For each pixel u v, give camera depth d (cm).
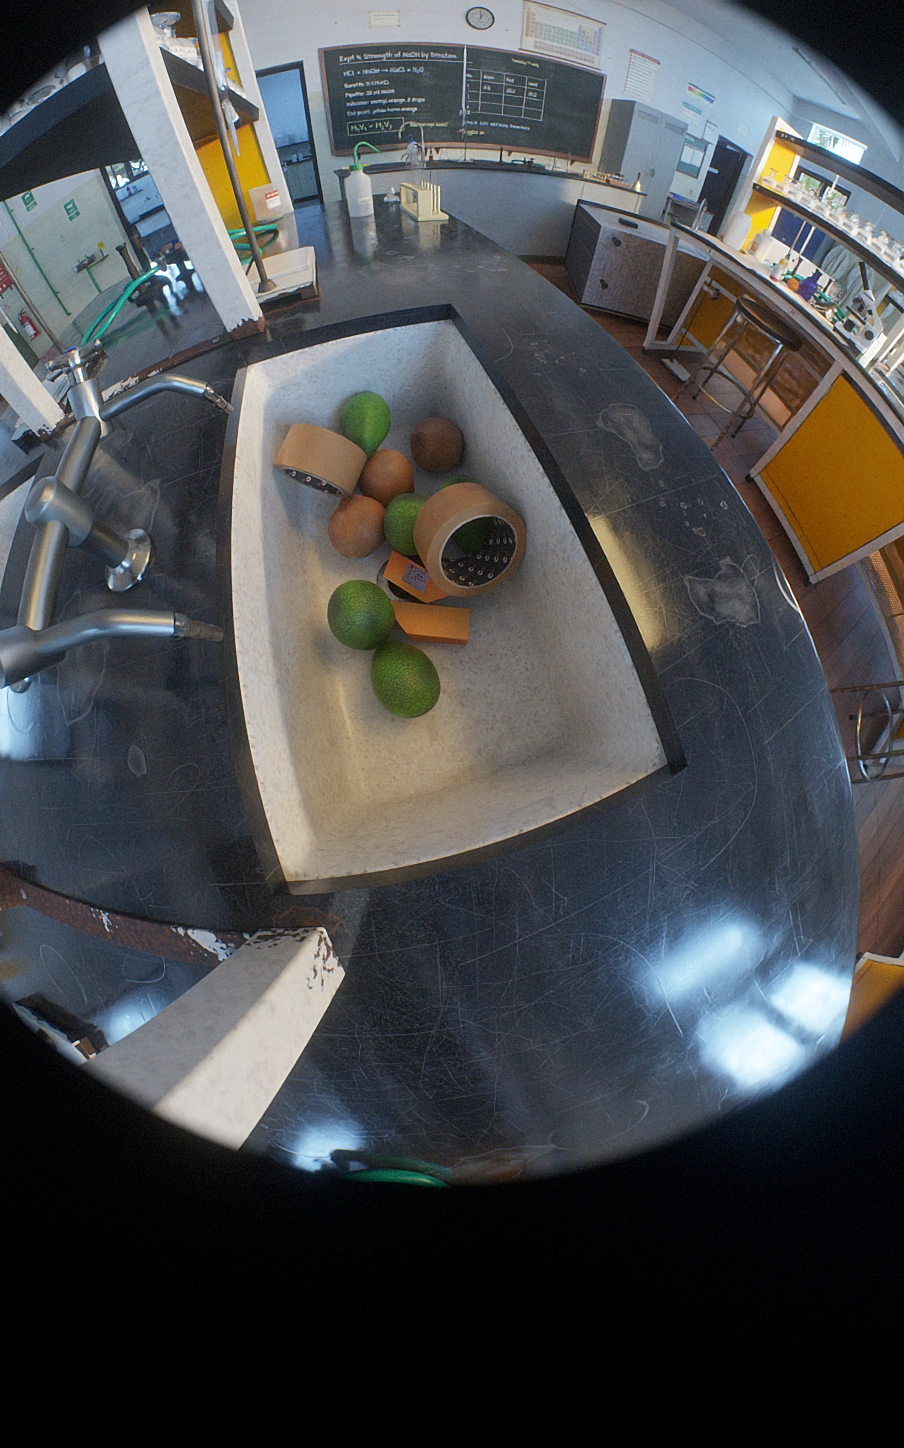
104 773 13.7
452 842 16.8
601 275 154.1
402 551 36.7
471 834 17.4
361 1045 7.3
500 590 40.6
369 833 21.1
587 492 22.8
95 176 99.8
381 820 23.9
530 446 27.3
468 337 32.8
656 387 28.7
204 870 12.2
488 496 30.7
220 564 21.0
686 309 138.9
